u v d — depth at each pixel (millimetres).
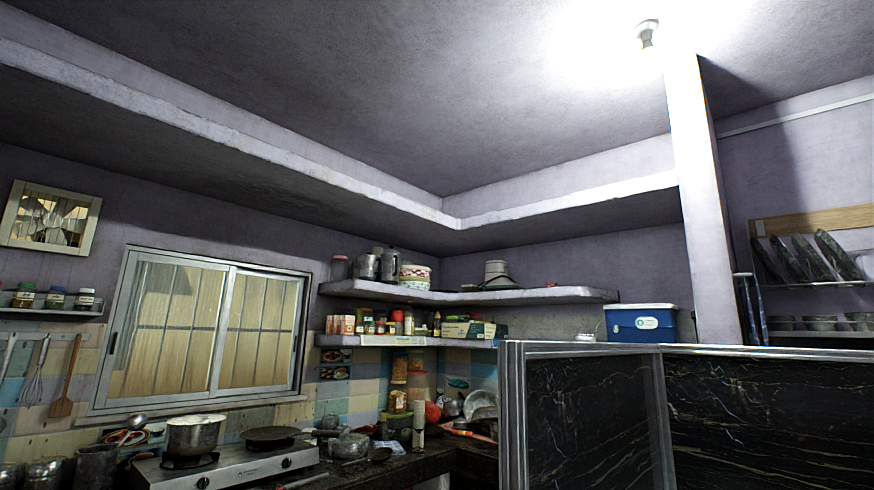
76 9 1442
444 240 2581
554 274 2463
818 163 1714
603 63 1637
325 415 2155
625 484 934
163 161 1485
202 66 1736
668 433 1195
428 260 3060
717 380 1160
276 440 1558
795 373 1047
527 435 577
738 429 1105
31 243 1376
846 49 1520
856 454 946
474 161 2594
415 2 1366
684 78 1571
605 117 2035
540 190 2656
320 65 1705
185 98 1852
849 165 1646
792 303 1681
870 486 922
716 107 1919
